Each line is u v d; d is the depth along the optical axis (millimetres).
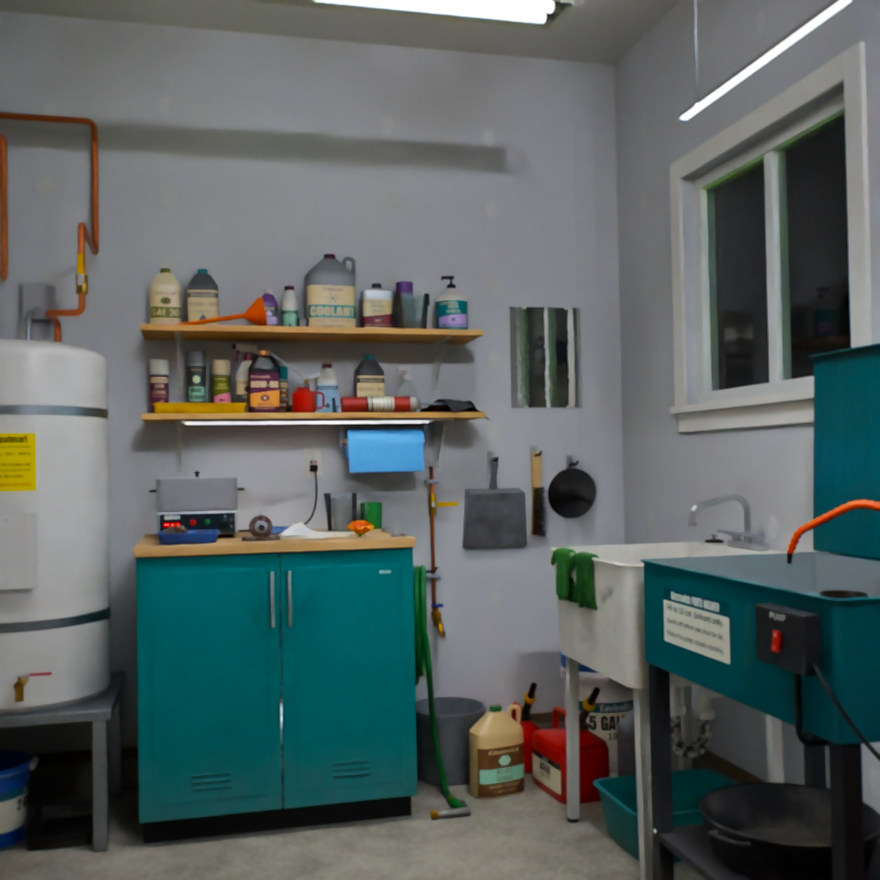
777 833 2402
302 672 3002
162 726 2899
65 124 3449
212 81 3576
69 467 2952
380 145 3721
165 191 3525
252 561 2975
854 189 2500
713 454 3230
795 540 2254
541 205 3871
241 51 3604
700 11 3279
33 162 3421
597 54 3856
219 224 3568
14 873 2734
